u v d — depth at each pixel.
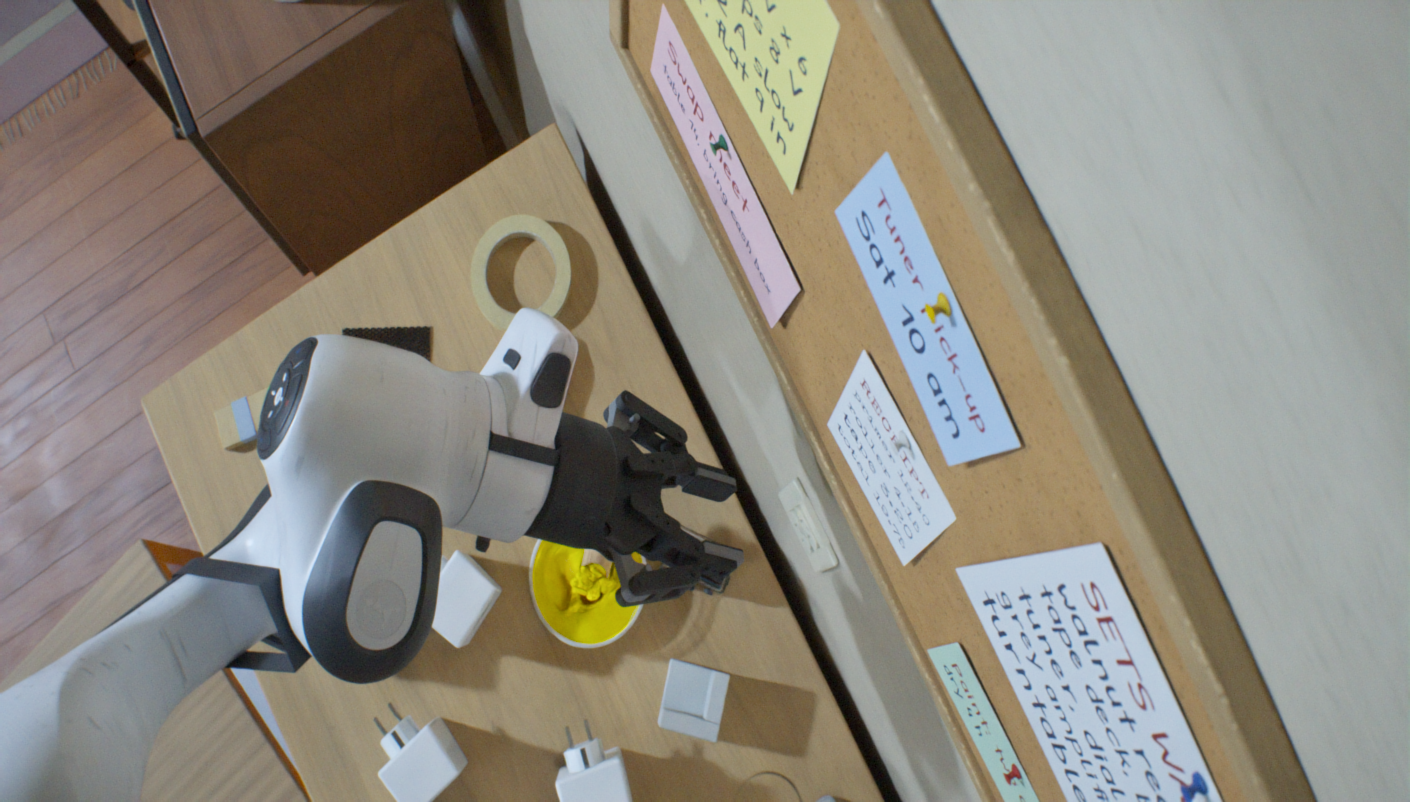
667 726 1.308
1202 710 0.462
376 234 1.939
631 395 0.989
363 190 1.771
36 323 2.189
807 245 0.709
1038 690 0.644
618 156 1.267
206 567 0.881
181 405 1.377
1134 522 0.436
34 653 1.423
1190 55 0.319
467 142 1.850
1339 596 0.359
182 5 1.392
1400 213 0.266
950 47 0.451
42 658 1.423
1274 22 0.280
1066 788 0.673
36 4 2.258
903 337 0.599
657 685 1.370
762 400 1.119
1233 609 0.432
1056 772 0.678
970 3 0.425
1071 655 0.572
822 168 0.621
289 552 0.819
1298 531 0.368
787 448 1.108
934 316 0.530
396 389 0.824
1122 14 0.341
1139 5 0.331
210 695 1.431
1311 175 0.292
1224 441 0.390
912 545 0.765
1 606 2.123
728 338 1.141
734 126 0.742
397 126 1.663
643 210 1.270
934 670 0.878
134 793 0.780
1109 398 0.438
